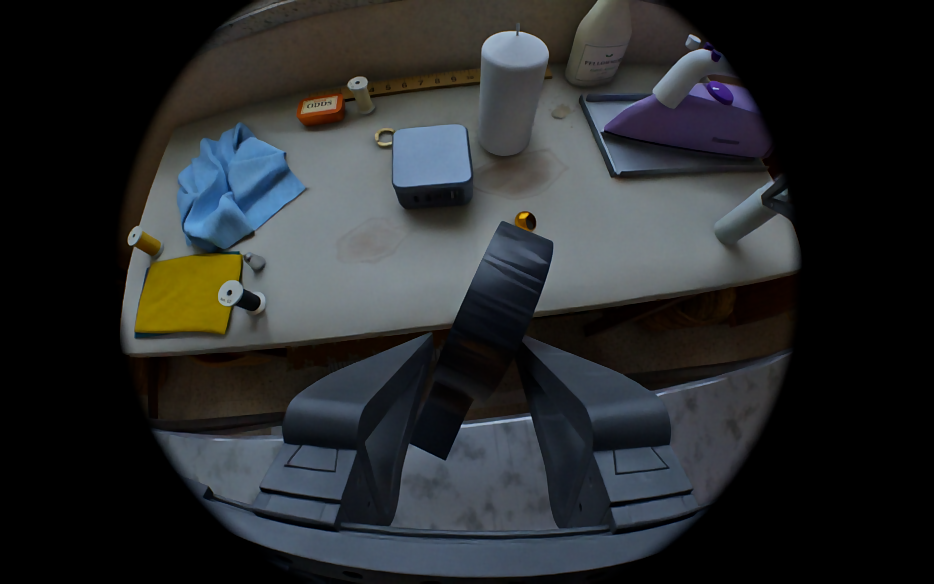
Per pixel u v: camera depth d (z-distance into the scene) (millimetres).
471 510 244
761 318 839
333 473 60
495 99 313
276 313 325
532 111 333
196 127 443
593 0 373
